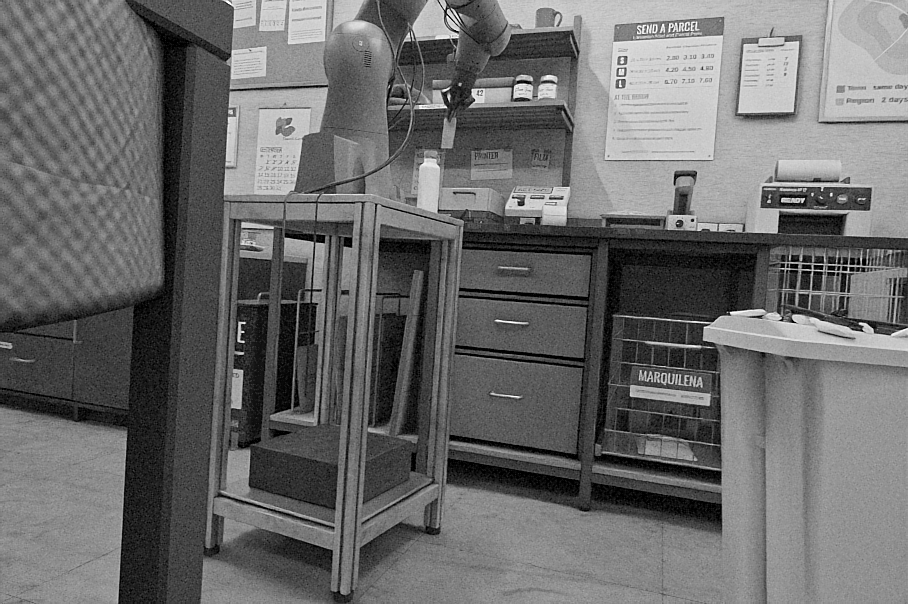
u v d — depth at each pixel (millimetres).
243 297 2536
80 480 1807
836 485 745
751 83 2322
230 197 1359
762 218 2038
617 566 1482
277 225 1507
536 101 2243
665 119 2443
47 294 144
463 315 1991
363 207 1214
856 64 2225
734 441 894
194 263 196
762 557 860
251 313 2201
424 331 2055
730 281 2297
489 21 1742
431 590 1307
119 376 2345
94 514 1575
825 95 2255
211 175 201
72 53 148
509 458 1910
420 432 2006
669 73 2437
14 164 135
